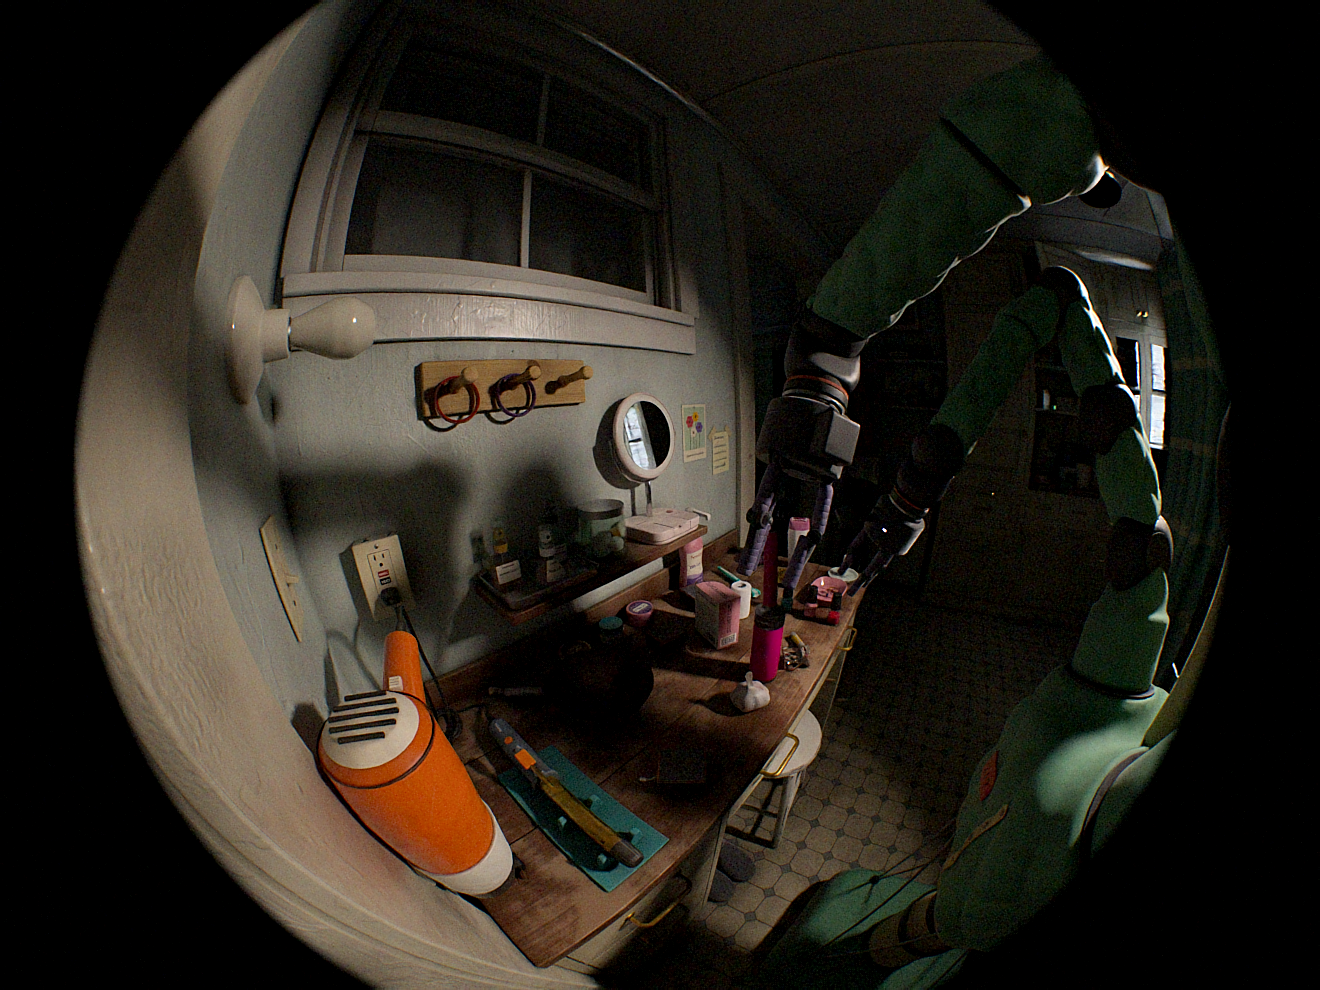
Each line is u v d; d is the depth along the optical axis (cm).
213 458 11.3
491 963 7.2
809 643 65.3
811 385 29.4
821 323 29.7
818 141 92.5
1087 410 24.0
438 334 44.9
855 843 66.6
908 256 17.8
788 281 276.9
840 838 70.4
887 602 208.7
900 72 44.4
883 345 217.2
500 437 56.6
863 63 46.5
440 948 5.3
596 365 69.8
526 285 52.8
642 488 83.6
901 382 228.8
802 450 28.1
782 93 69.5
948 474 37.9
